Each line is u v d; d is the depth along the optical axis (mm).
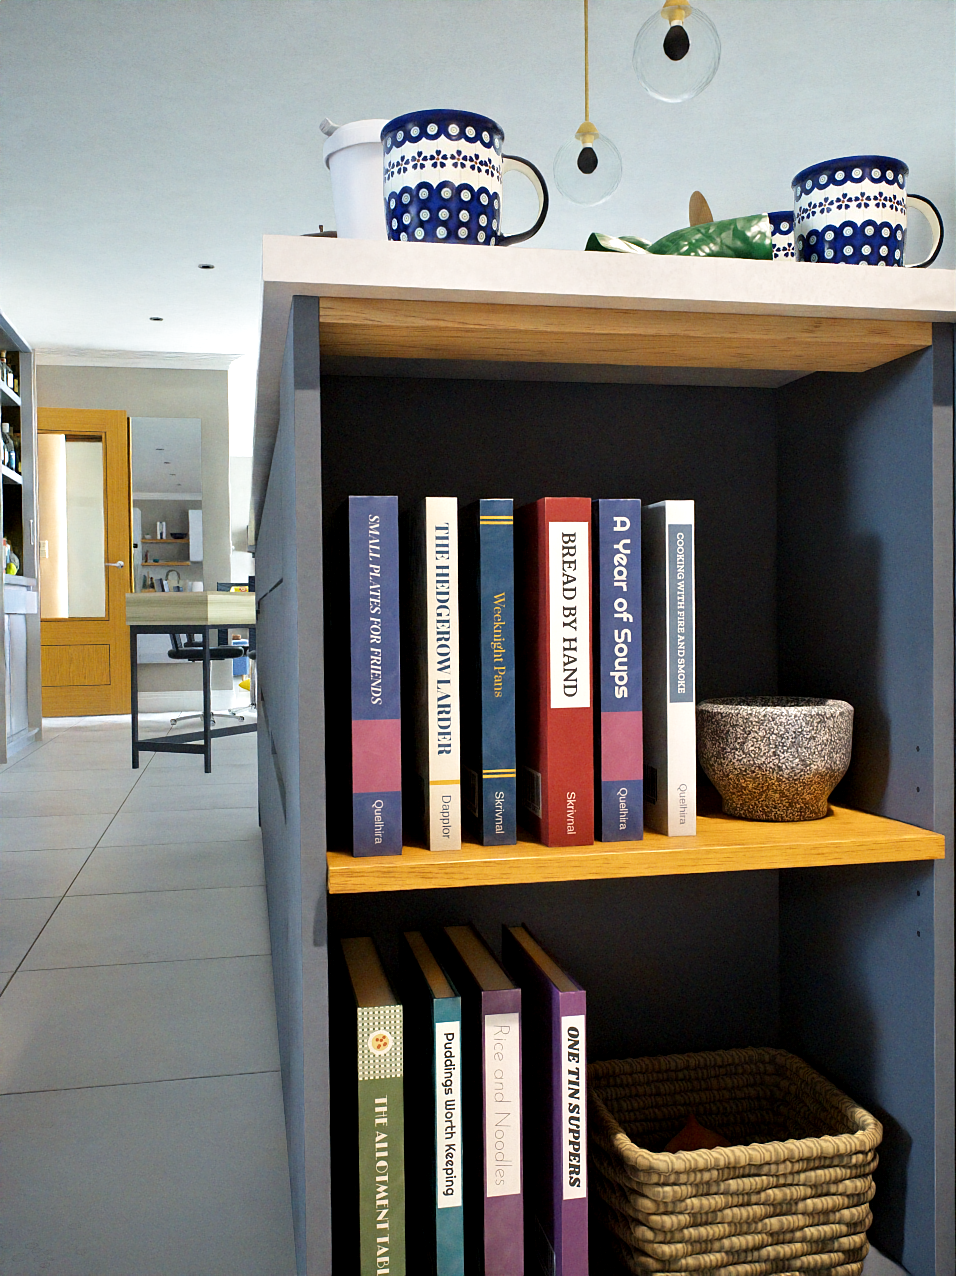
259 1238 1264
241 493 12699
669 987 1146
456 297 812
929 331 894
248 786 4579
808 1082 1048
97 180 4835
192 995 2073
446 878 811
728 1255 910
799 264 839
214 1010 1994
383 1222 836
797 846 863
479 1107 879
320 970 811
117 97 4062
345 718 875
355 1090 852
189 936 2454
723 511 1149
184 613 4994
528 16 3539
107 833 3623
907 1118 944
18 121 4251
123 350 7944
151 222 5360
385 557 829
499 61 3827
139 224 5385
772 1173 908
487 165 815
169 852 3323
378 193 936
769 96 4110
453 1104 853
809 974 1106
